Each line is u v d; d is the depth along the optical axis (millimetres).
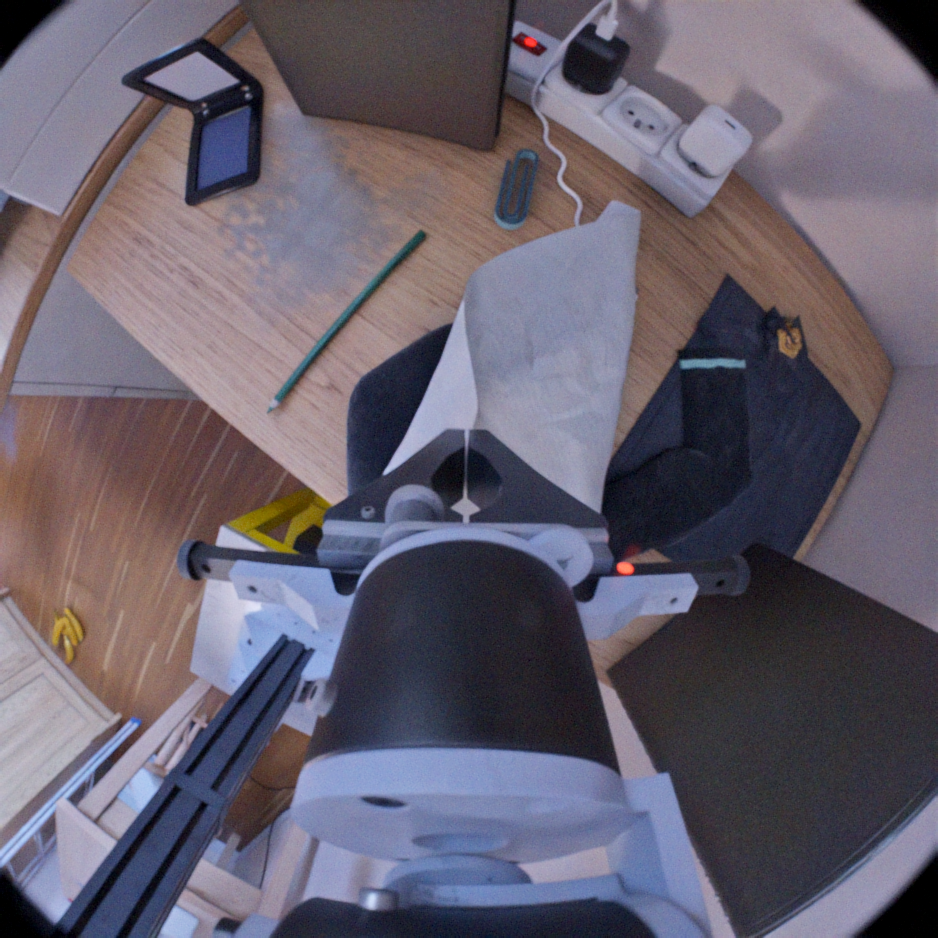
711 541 289
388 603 70
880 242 195
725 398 267
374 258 265
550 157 254
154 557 1050
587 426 240
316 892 555
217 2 185
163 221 258
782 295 264
